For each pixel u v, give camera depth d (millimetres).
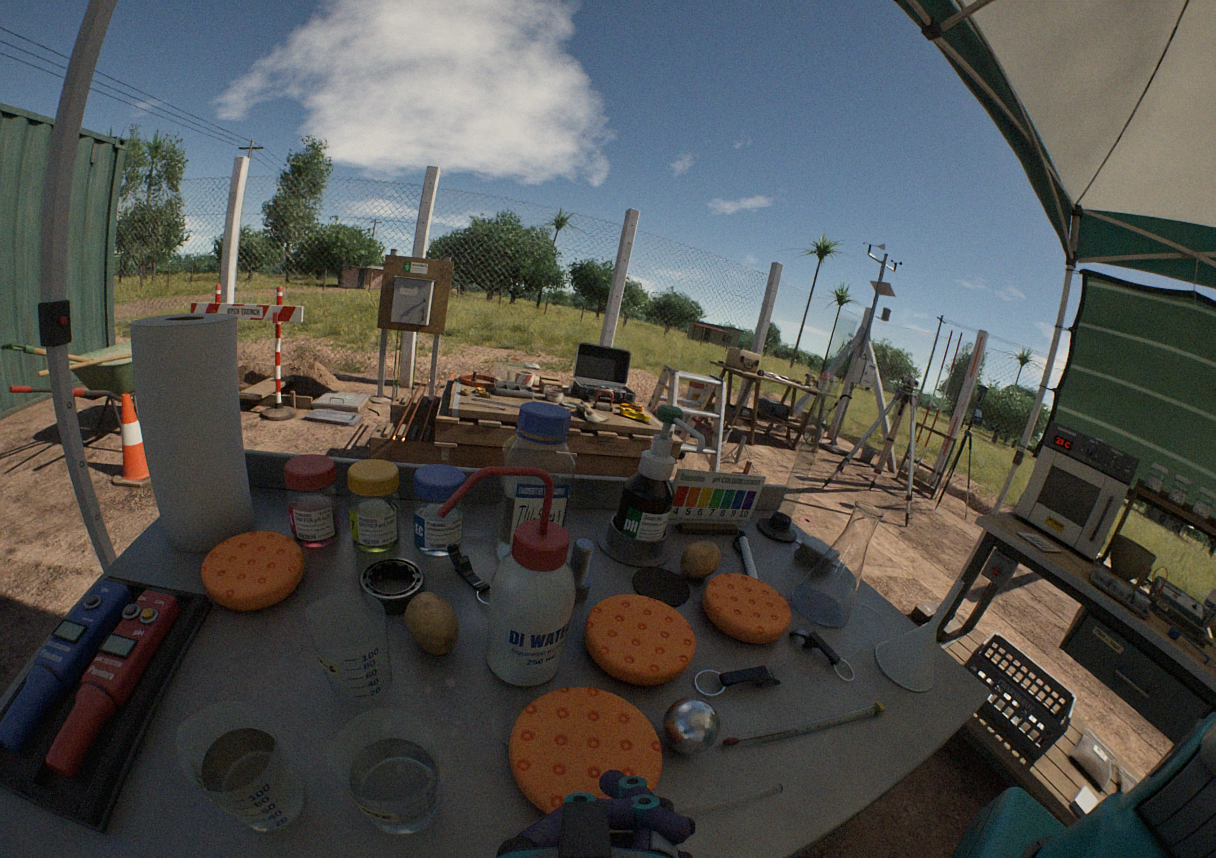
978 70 524
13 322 1045
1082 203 808
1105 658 449
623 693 290
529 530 260
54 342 248
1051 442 852
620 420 1988
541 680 278
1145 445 677
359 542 369
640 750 219
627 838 127
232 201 2478
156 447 240
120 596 176
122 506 1093
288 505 336
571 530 516
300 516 336
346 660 201
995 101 546
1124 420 765
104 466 1247
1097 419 881
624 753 215
